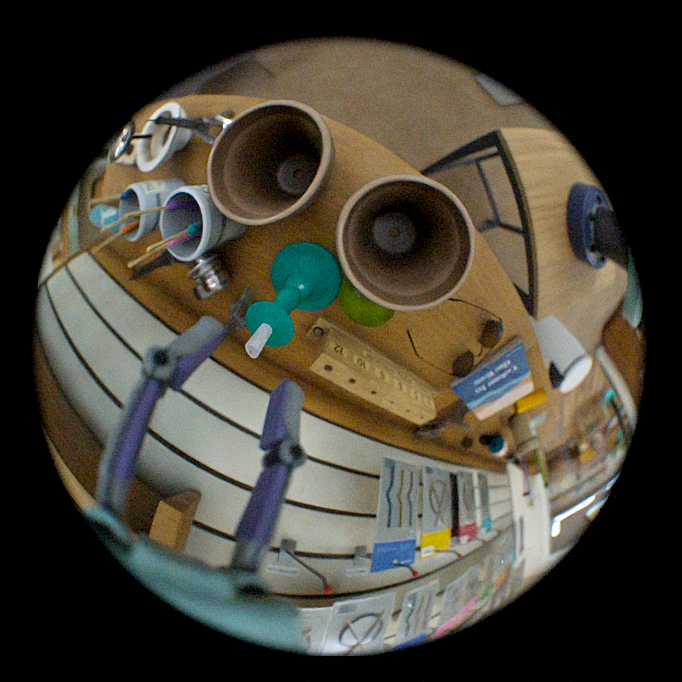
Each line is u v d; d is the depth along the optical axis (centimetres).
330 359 25.4
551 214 12.9
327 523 23.4
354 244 15.7
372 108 44.1
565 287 19.2
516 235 69.6
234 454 23.6
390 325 28.9
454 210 10.7
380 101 40.1
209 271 21.6
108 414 12.9
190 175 15.5
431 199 11.5
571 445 244.5
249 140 9.5
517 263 80.0
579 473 168.8
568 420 186.7
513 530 31.8
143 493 8.6
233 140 8.6
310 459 30.9
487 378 30.5
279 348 35.6
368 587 15.8
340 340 28.5
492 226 63.7
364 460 35.7
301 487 25.9
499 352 27.4
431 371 33.7
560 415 176.0
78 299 12.9
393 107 41.7
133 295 24.3
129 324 21.7
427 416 31.4
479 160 42.4
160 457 16.0
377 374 28.5
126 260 25.2
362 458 35.8
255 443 26.7
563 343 64.4
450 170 59.9
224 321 33.4
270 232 22.0
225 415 26.5
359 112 46.8
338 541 21.6
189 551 9.7
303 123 8.3
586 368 48.7
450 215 11.7
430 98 31.8
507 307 22.6
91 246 16.5
